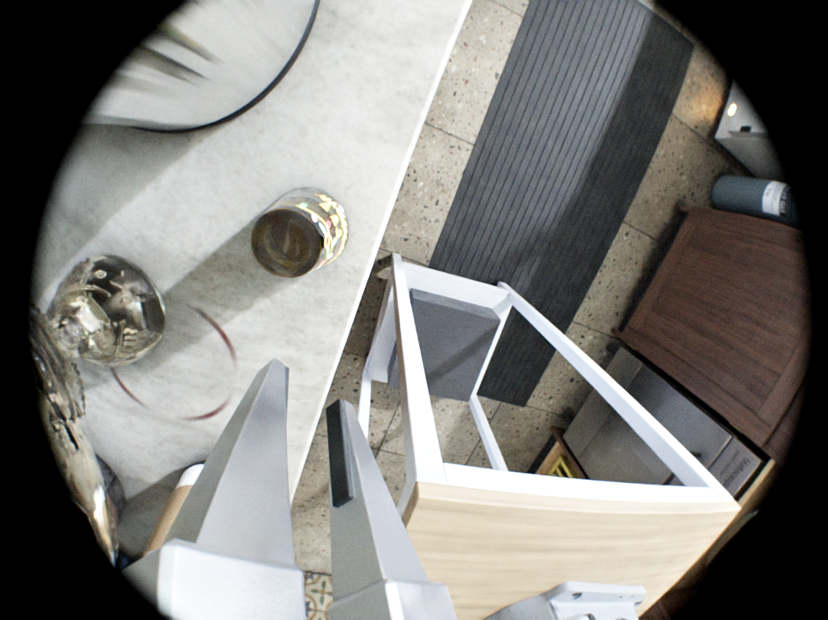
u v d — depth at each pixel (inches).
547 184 42.71
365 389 40.81
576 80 38.29
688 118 40.92
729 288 34.51
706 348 35.39
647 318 44.87
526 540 11.45
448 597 2.96
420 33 7.08
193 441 10.54
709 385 33.70
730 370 31.97
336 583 2.82
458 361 39.77
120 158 7.29
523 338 50.92
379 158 8.03
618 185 43.54
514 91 38.24
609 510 11.46
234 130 7.44
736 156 42.18
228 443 2.49
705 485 14.62
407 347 19.10
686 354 37.64
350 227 8.56
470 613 13.18
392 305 40.58
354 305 9.37
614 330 51.17
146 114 5.23
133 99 4.36
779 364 27.02
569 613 12.62
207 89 5.46
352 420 4.04
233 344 9.42
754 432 27.49
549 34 36.01
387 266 44.91
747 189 38.74
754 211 38.59
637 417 19.92
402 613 2.38
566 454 52.33
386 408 53.36
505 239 44.90
